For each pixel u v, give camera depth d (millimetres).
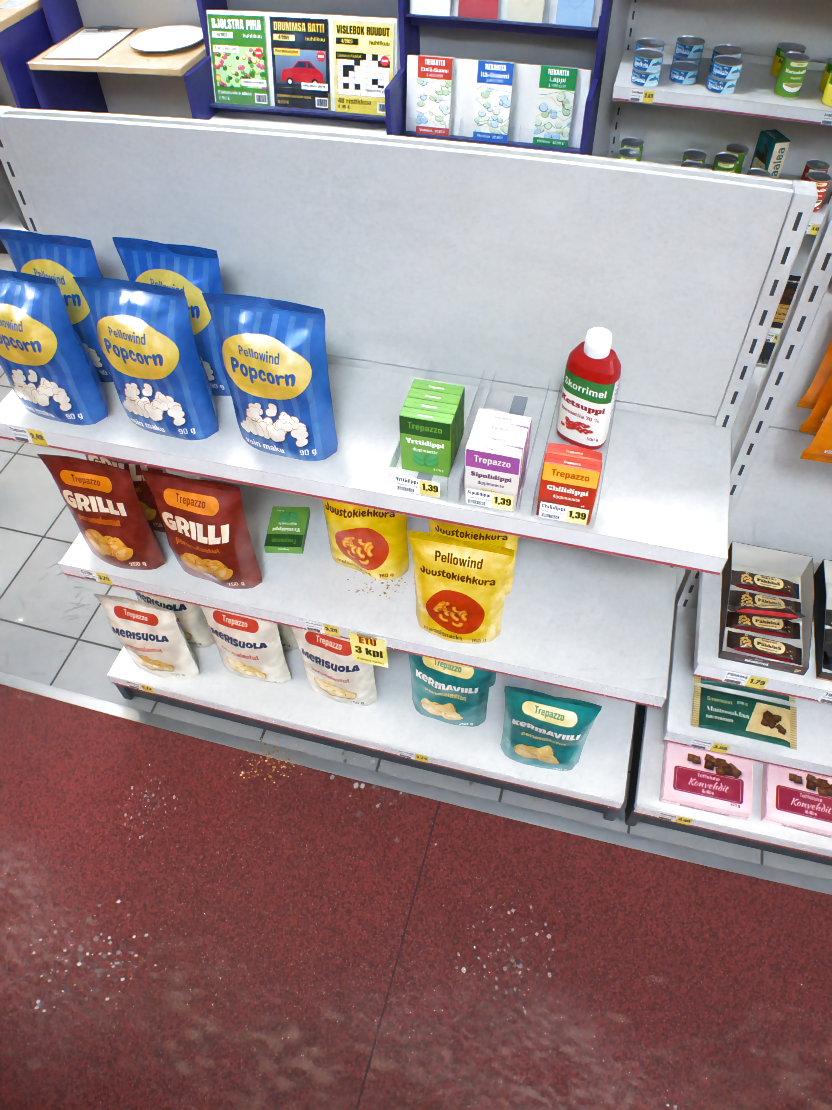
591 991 1561
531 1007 1546
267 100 2689
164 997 1568
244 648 1719
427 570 1350
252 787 1849
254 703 1831
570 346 1245
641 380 1258
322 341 1088
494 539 1400
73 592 2216
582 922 1645
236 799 1831
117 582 1606
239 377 1135
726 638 1353
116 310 1117
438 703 1700
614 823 1777
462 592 1358
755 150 2478
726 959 1589
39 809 1820
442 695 1677
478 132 2553
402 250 1191
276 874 1722
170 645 1741
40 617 2164
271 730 1921
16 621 2157
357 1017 1541
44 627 2143
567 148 2519
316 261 1247
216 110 2769
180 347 1139
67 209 1290
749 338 1143
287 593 1557
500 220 1111
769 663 1303
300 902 1684
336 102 2637
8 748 1919
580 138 2509
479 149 1062
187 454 1265
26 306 1139
